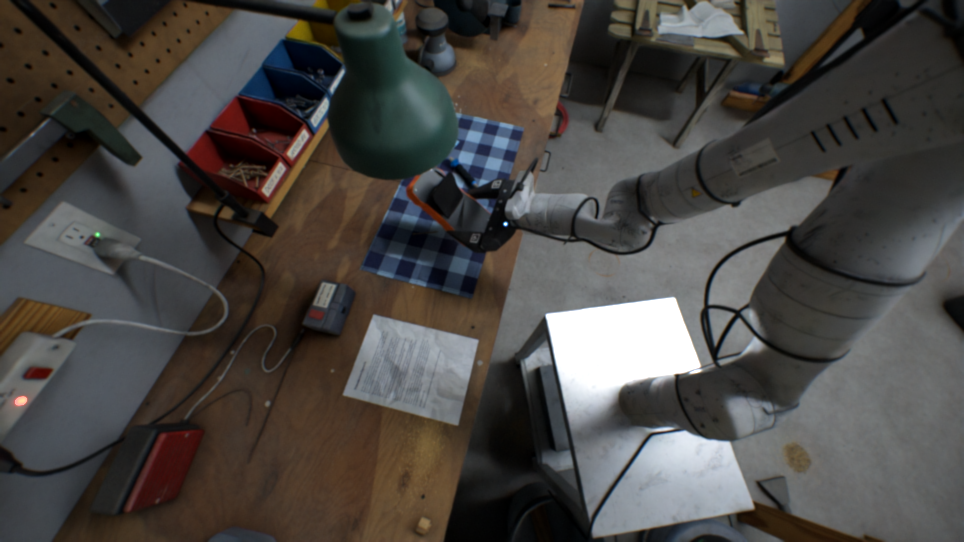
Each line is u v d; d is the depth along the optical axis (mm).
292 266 752
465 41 1089
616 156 2055
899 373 1543
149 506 567
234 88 657
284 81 701
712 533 1070
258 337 686
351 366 665
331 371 661
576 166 2018
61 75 410
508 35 1105
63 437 527
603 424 700
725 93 2300
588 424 700
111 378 573
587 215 492
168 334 653
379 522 562
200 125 611
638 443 687
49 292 468
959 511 1327
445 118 351
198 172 488
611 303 1664
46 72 398
